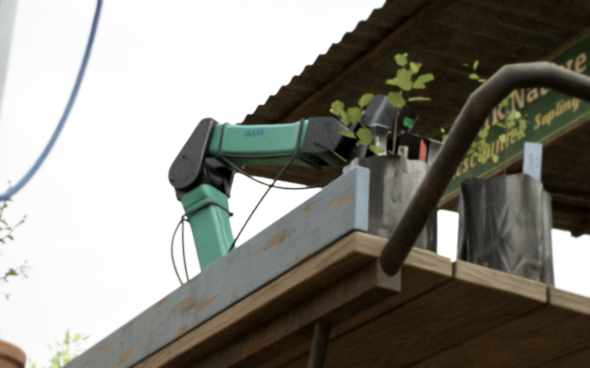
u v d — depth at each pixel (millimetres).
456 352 1761
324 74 4414
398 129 2115
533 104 4145
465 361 1790
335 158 2168
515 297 1584
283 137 2213
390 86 4519
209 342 1774
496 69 4442
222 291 1751
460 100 4641
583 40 4008
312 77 4414
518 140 4166
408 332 1704
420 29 4163
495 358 1773
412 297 1611
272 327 1675
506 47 4298
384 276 1497
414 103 4646
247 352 1717
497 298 1590
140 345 1944
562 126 3993
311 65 4364
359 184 1523
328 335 1593
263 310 1662
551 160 5103
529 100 4168
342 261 1516
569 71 1432
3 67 895
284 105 4598
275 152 2214
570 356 1752
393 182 1769
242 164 2286
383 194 1760
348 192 1529
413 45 4248
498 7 4084
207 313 1774
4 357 2787
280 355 1805
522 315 1639
